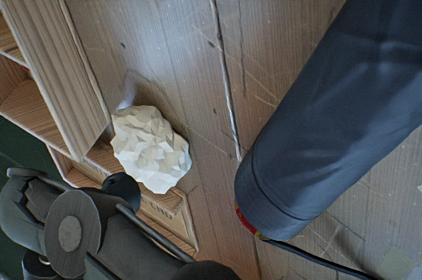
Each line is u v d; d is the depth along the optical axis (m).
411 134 0.291
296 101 0.261
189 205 0.537
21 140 1.626
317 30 0.286
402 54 0.194
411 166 0.306
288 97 0.272
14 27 0.399
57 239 0.148
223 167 0.445
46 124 0.527
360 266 0.408
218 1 0.320
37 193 0.158
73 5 0.430
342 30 0.216
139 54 0.415
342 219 0.383
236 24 0.323
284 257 0.478
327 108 0.238
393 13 0.185
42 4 0.414
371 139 0.232
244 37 0.326
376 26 0.195
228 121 0.396
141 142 0.439
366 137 0.232
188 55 0.375
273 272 0.513
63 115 0.466
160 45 0.389
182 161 0.446
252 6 0.305
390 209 0.342
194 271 0.132
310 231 0.422
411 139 0.293
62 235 0.147
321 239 0.419
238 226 0.498
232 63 0.349
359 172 0.264
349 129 0.236
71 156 0.499
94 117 0.499
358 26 0.205
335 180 0.271
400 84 0.203
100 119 0.507
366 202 0.353
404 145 0.299
